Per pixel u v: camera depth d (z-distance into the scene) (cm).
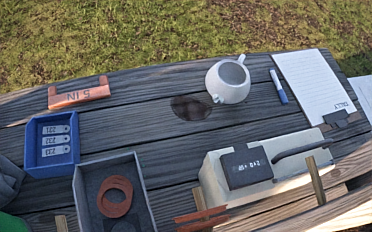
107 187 58.6
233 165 49.6
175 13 201.0
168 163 66.1
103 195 59.2
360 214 64.7
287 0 232.1
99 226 56.6
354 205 30.8
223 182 50.1
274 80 81.2
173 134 69.8
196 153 68.3
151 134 69.1
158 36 187.2
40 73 161.3
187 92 76.4
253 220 62.1
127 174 63.1
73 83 73.1
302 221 29.2
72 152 56.4
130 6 199.4
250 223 61.6
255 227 61.3
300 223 29.1
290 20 217.5
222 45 190.8
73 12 190.3
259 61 85.6
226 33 197.4
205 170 56.6
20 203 56.1
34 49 169.7
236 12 211.2
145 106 72.6
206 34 194.0
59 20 184.9
